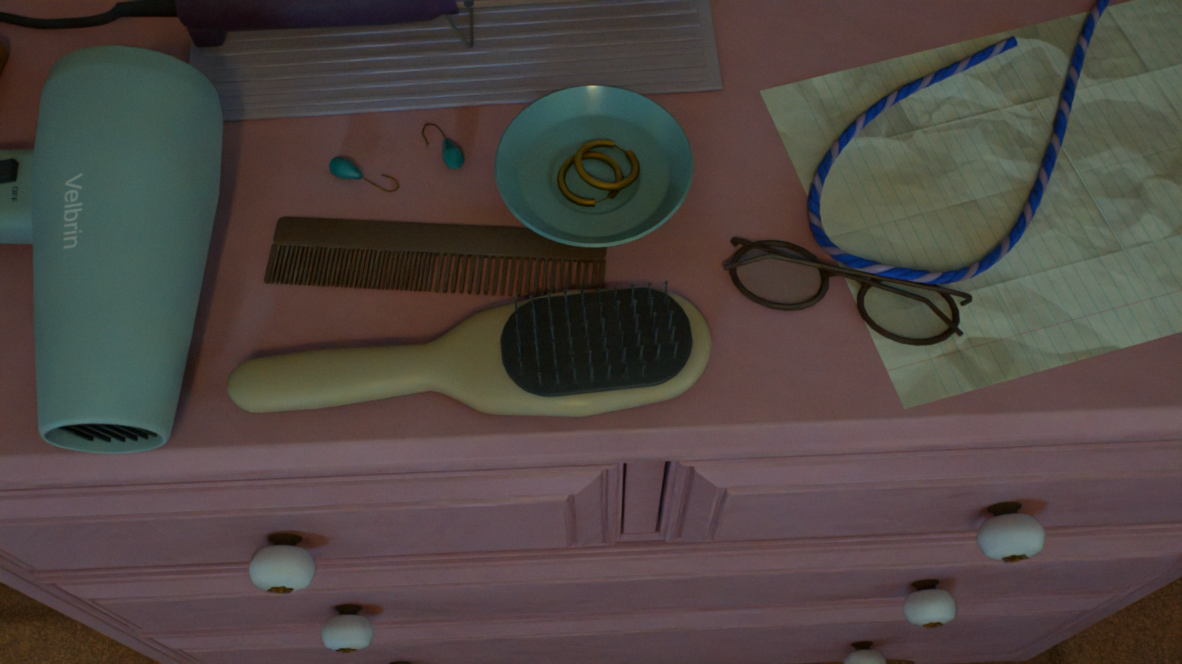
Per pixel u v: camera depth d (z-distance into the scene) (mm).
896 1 663
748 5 664
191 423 546
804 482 609
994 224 590
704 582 793
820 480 609
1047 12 657
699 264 582
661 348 535
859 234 589
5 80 647
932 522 680
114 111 524
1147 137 614
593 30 651
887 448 548
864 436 543
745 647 1018
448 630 928
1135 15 655
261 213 602
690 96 633
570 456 544
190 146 542
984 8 659
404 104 630
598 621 926
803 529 683
